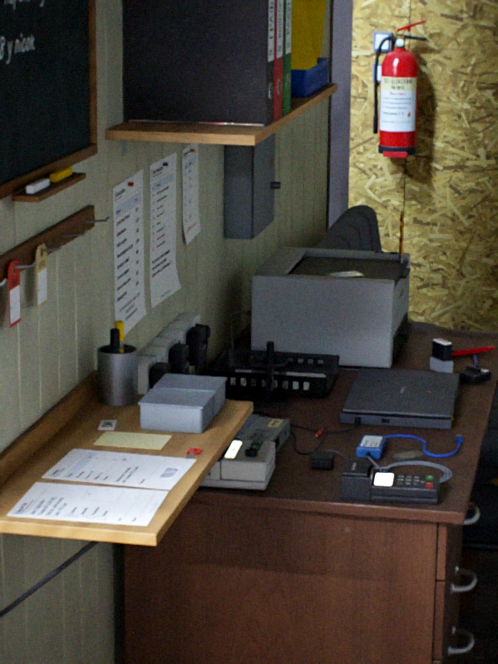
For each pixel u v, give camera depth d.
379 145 6.403
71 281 2.929
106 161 3.090
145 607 3.263
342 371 3.987
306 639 3.210
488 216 6.518
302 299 3.998
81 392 2.974
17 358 2.674
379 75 6.435
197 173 3.793
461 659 4.198
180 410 2.846
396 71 6.287
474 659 4.198
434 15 6.377
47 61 2.700
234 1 3.087
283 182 4.845
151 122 3.170
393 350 4.024
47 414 2.815
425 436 3.505
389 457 3.369
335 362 3.942
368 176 6.576
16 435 2.691
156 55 3.138
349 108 6.527
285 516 3.158
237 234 4.097
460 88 6.423
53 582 2.930
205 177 3.877
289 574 3.185
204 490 3.169
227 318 4.207
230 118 3.141
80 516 2.460
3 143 2.524
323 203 5.576
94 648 3.204
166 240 3.554
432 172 6.521
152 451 2.758
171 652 3.274
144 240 3.385
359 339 3.993
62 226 2.818
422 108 6.470
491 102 6.412
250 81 3.117
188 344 3.601
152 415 2.858
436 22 6.382
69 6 2.794
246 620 3.226
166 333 3.540
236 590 3.215
